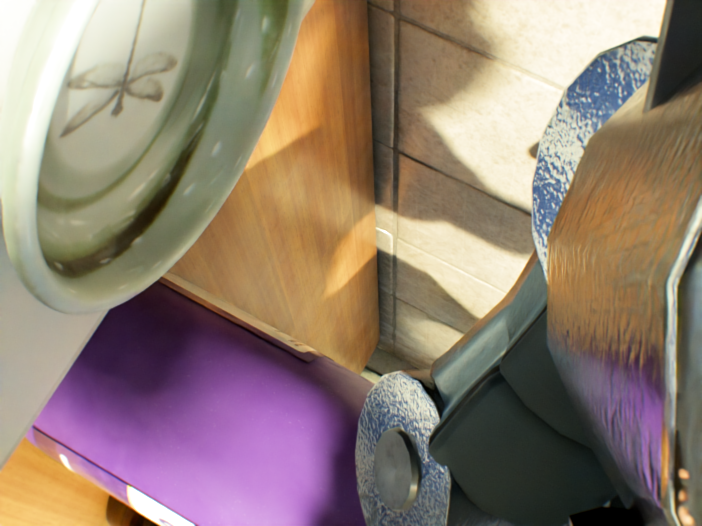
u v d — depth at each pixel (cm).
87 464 33.4
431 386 7.5
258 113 23.1
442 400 7.4
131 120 20.4
